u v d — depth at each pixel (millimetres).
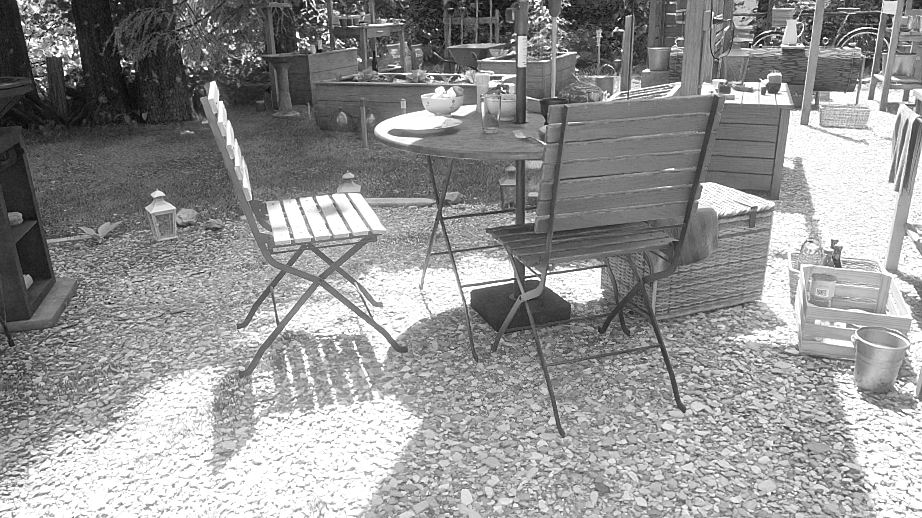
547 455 1826
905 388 2082
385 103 6218
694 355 2312
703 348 2355
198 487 1728
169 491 1713
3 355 2429
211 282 3040
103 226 3683
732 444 1857
